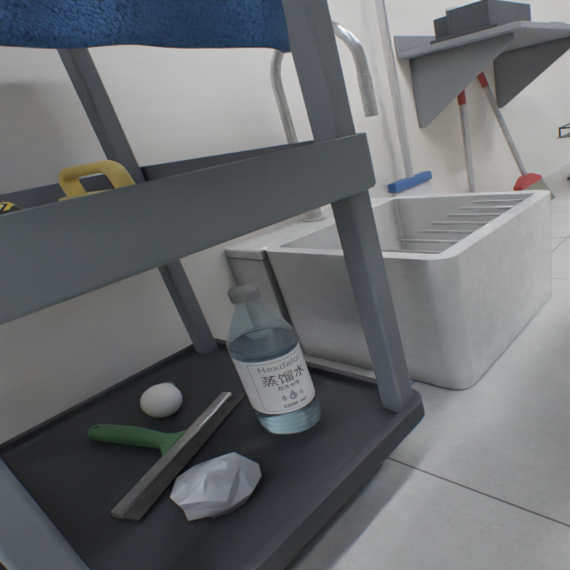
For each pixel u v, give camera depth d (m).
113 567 0.455
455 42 1.281
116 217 0.287
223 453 0.591
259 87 1.038
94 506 0.541
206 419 0.656
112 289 0.849
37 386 0.775
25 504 0.277
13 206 0.529
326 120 0.441
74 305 0.803
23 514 0.276
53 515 0.538
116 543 0.483
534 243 0.948
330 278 0.852
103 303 0.840
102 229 0.281
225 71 0.968
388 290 0.539
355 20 1.246
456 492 0.605
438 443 0.697
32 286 0.257
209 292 1.006
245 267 1.000
